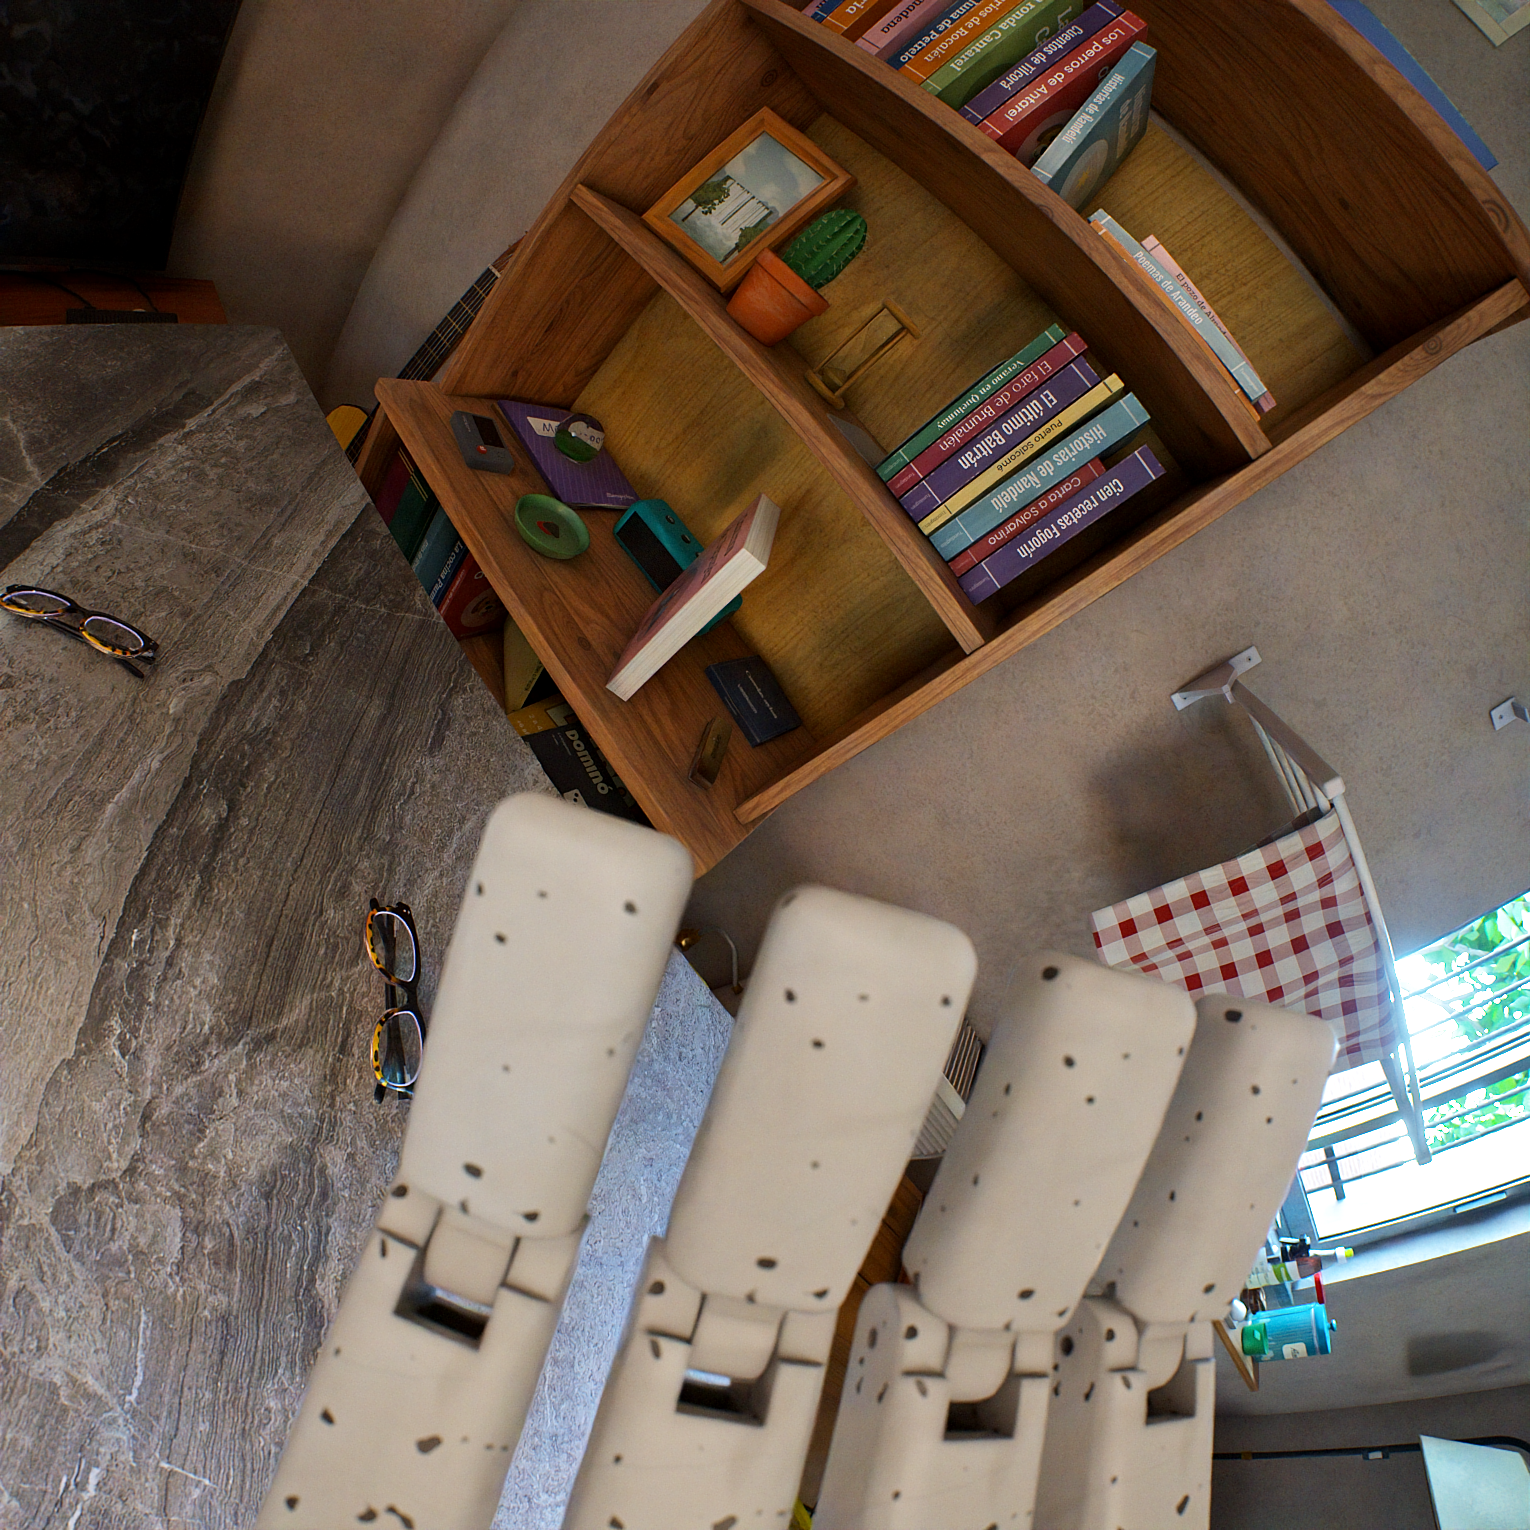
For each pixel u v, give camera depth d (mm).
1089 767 693
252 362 488
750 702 752
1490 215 142
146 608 331
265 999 299
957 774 784
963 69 317
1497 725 397
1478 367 297
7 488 252
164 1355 146
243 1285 199
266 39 401
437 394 638
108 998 225
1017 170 310
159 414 381
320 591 459
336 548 489
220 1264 197
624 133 430
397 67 581
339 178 724
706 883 1075
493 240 807
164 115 348
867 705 791
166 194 446
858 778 858
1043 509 468
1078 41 262
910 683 647
